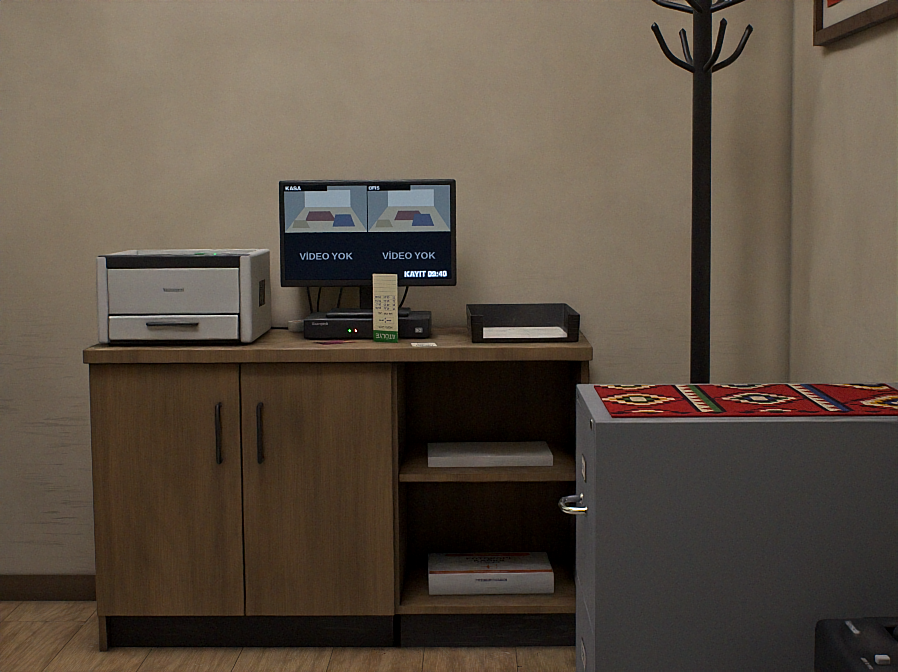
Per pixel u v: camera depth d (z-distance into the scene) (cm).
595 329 399.4
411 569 395.5
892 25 297.6
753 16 390.7
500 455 368.8
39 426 404.1
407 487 403.1
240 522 357.2
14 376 402.9
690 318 398.7
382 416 354.3
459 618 364.4
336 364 353.2
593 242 397.1
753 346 399.2
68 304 400.8
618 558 247.0
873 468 245.0
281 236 376.0
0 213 398.6
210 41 393.4
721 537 246.4
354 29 392.6
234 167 396.5
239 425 355.0
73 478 405.4
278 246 398.4
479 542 404.2
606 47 392.1
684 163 394.7
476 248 397.7
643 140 394.3
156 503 357.1
